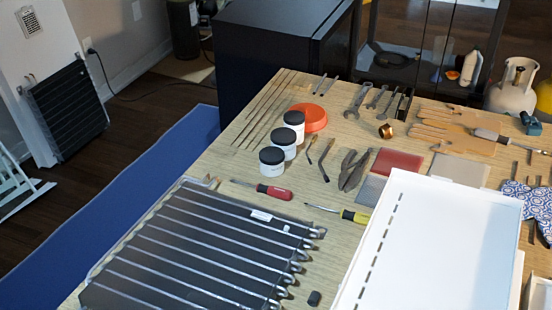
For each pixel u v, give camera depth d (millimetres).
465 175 1470
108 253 1208
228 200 1351
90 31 3061
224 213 1313
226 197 1350
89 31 3053
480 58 2890
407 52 3341
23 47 2548
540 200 1376
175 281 1135
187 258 1190
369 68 3187
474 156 1544
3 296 2149
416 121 1688
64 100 2737
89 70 2919
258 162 1530
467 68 2936
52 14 2669
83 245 2352
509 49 3774
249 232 1258
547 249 1268
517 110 2656
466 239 1060
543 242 1285
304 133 1642
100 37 3146
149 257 1193
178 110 3205
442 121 1674
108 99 3306
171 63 3663
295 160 1536
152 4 3514
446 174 1475
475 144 1577
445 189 1175
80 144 2864
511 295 932
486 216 1110
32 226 2451
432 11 4313
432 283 977
